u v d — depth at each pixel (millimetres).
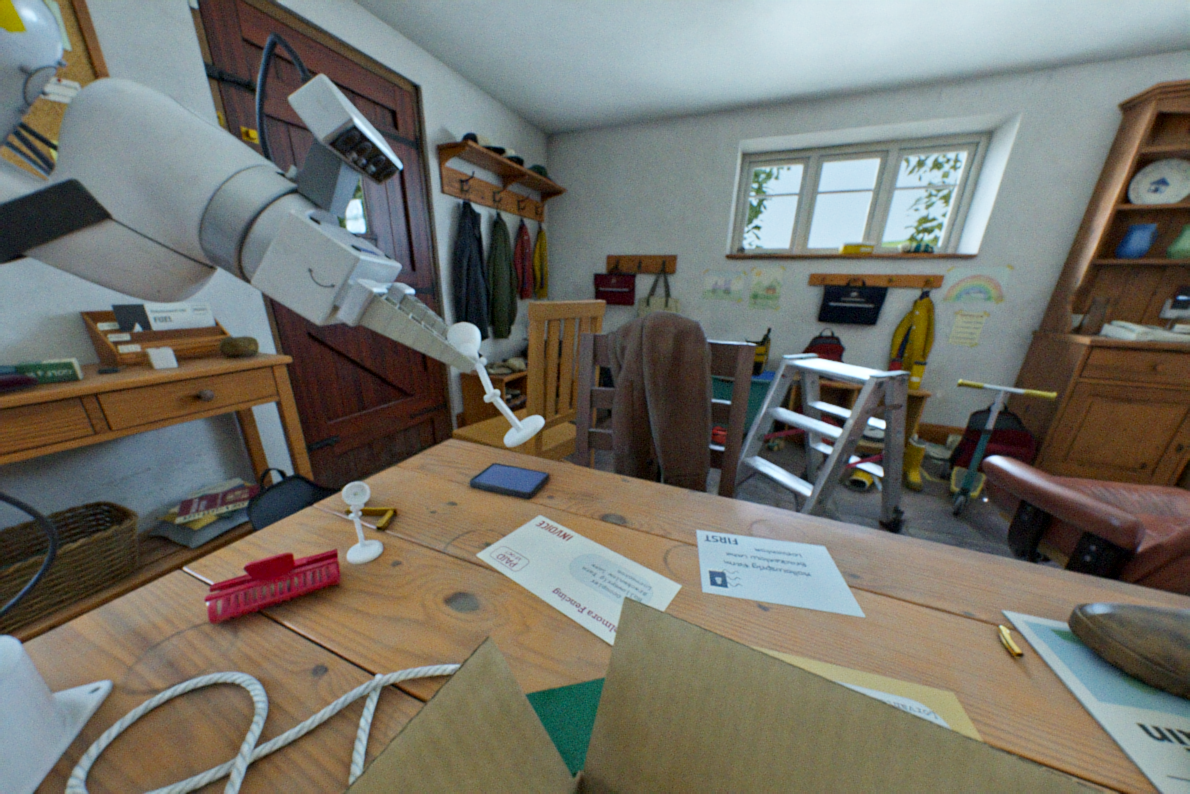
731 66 2123
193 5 1269
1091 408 2054
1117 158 2001
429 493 600
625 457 902
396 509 538
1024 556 1319
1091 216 2106
